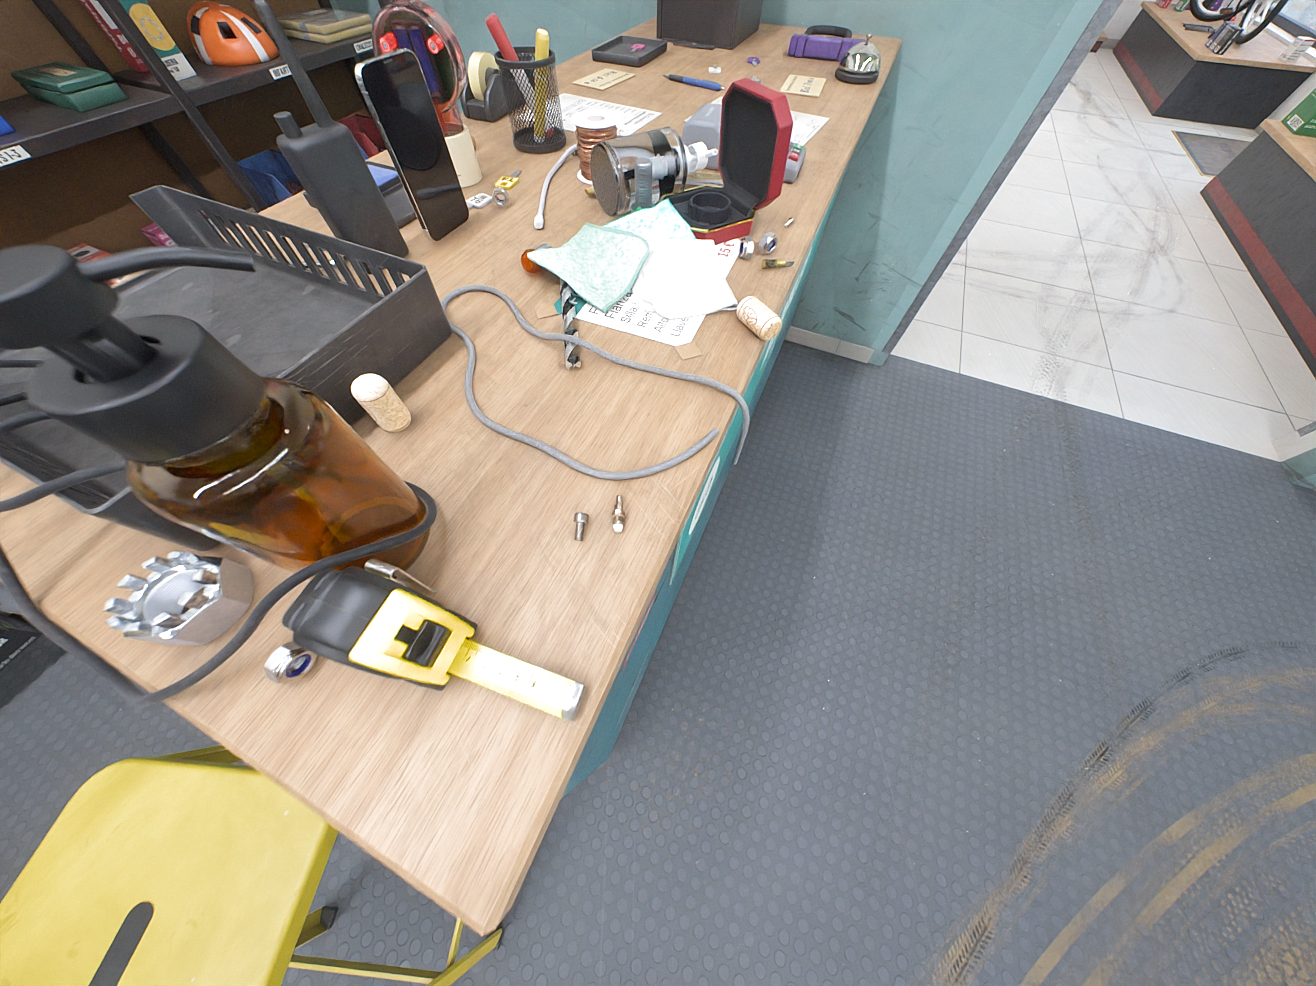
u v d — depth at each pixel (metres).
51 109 0.959
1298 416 1.565
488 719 0.212
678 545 0.519
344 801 0.193
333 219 0.380
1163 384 1.653
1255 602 1.172
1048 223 2.363
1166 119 3.312
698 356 0.365
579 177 0.557
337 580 0.183
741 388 0.348
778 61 0.874
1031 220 2.381
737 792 0.926
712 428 0.320
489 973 0.774
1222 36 3.043
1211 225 2.366
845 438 1.486
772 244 0.454
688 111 0.704
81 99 0.940
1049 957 0.792
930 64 1.015
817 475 1.397
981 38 0.952
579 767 0.426
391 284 0.420
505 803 0.193
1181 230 2.333
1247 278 2.074
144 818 0.396
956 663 1.077
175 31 1.183
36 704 1.009
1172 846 0.882
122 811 0.399
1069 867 0.862
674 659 1.077
